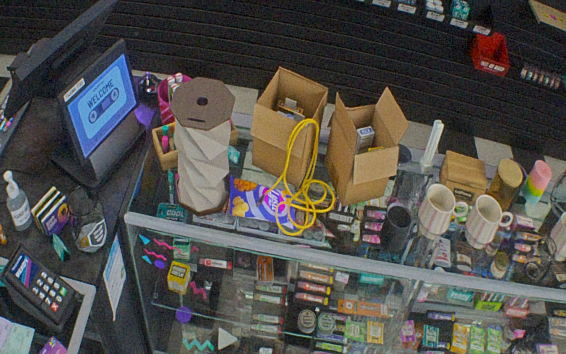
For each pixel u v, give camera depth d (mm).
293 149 1234
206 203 1249
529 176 1379
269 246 1216
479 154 2961
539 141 2983
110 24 2913
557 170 2971
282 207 1270
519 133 2982
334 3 2666
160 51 2998
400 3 2407
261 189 1263
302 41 2832
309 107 1357
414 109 3006
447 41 2674
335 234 1248
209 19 2817
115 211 1231
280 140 1240
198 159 1142
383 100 1289
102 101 1215
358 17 2680
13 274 980
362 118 1331
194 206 1249
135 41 2970
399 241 1211
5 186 1235
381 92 2973
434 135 1322
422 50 2742
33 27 2967
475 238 1241
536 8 2334
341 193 1305
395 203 1225
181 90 1135
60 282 1029
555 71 2638
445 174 1348
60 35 1108
